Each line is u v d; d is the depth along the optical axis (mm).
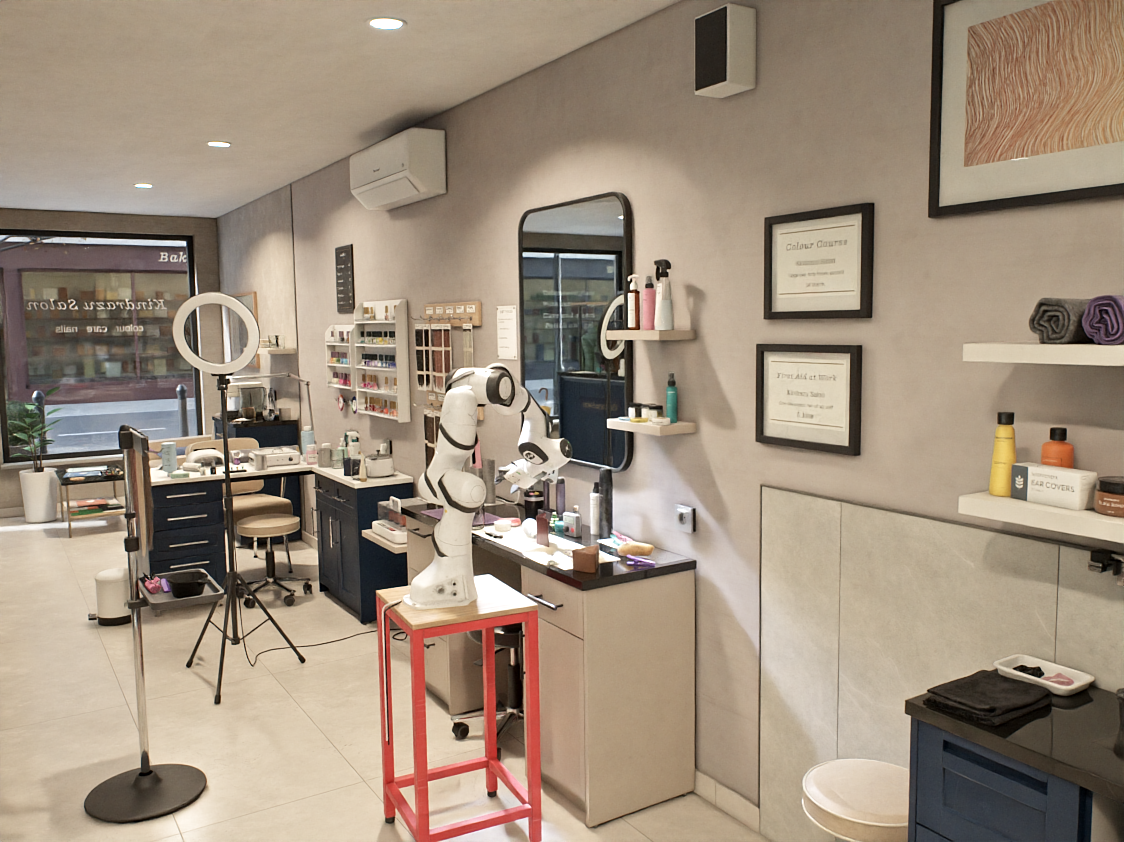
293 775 3284
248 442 6209
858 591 2479
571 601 2895
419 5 2954
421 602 2721
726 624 2952
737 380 2836
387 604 2750
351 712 3812
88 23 3083
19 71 3643
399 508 4244
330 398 6140
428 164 4386
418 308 4832
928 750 1871
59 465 8068
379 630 2893
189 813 3037
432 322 4647
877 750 2460
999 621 2136
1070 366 1969
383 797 2968
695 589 3071
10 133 4787
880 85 2328
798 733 2701
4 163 5644
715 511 2961
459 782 3217
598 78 3346
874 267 2379
